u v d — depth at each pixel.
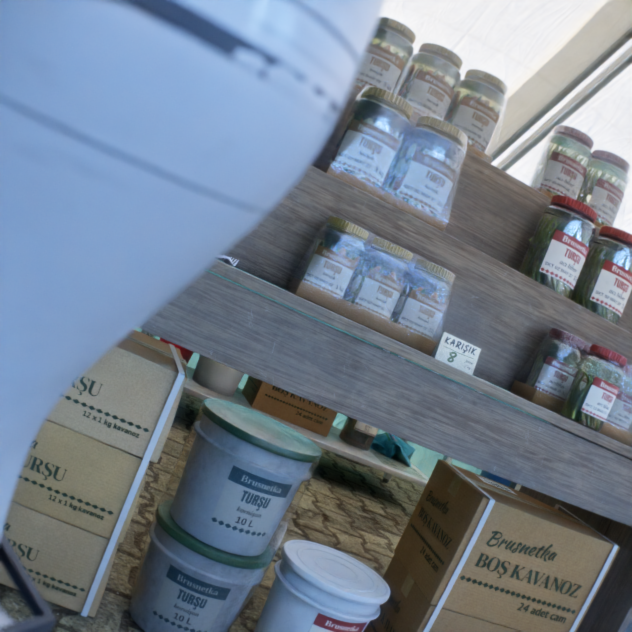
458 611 1.532
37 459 1.303
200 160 0.116
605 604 1.669
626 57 3.144
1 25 0.099
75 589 1.349
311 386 1.337
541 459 1.458
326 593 1.470
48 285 0.123
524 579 1.551
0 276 0.119
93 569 1.355
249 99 0.113
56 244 0.117
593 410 1.472
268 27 0.110
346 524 2.906
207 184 0.121
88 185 0.111
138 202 0.117
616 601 1.638
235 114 0.114
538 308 1.657
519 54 3.345
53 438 1.307
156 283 0.138
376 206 1.549
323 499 3.145
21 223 0.113
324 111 0.130
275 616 1.519
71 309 0.130
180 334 1.276
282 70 0.115
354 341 1.345
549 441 1.458
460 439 1.412
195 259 0.139
